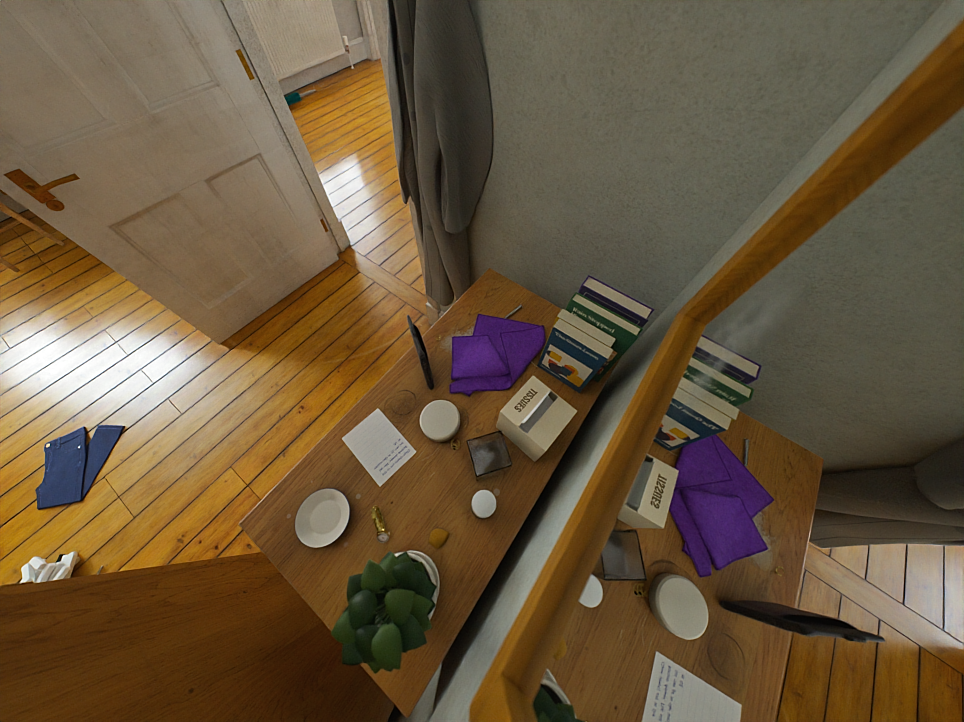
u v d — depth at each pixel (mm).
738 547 143
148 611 552
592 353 668
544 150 783
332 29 3337
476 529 667
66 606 467
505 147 842
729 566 141
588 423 921
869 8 396
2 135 962
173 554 1387
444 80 716
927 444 100
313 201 1909
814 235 263
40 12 896
